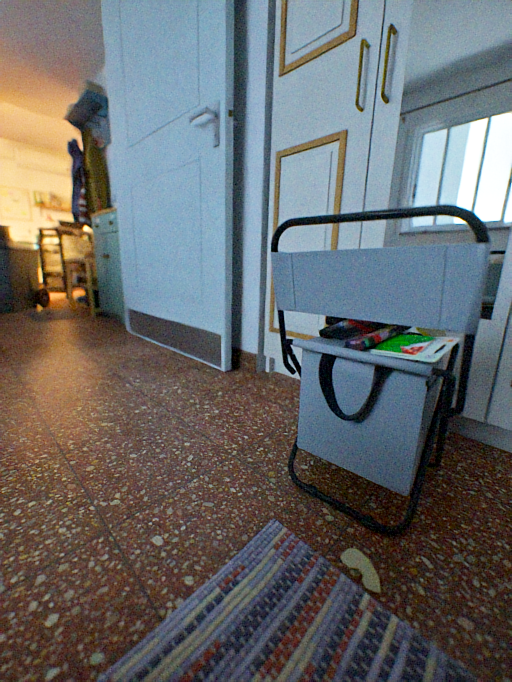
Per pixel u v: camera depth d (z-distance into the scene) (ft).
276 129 3.555
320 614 1.302
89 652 1.182
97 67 7.761
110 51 5.225
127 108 5.102
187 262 4.514
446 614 1.347
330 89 3.024
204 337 4.486
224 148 3.595
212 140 3.723
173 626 1.242
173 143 4.314
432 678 1.106
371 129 2.816
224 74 3.417
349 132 2.954
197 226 4.205
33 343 5.559
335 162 3.101
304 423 2.107
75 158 8.895
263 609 1.319
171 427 2.828
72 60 7.517
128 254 5.940
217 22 3.375
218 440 2.639
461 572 1.537
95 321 7.782
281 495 2.023
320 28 2.988
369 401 1.777
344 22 2.834
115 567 1.514
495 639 1.260
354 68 2.832
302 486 2.051
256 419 3.019
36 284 9.596
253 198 3.893
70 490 2.015
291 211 3.559
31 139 16.674
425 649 1.190
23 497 1.945
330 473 2.253
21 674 1.114
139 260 5.637
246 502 1.954
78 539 1.661
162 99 4.344
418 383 1.592
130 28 4.664
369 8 2.667
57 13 6.103
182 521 1.796
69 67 7.792
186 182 4.233
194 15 3.619
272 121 3.578
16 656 1.164
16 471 2.182
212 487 2.078
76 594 1.387
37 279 9.641
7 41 6.925
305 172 3.348
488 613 1.356
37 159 17.282
